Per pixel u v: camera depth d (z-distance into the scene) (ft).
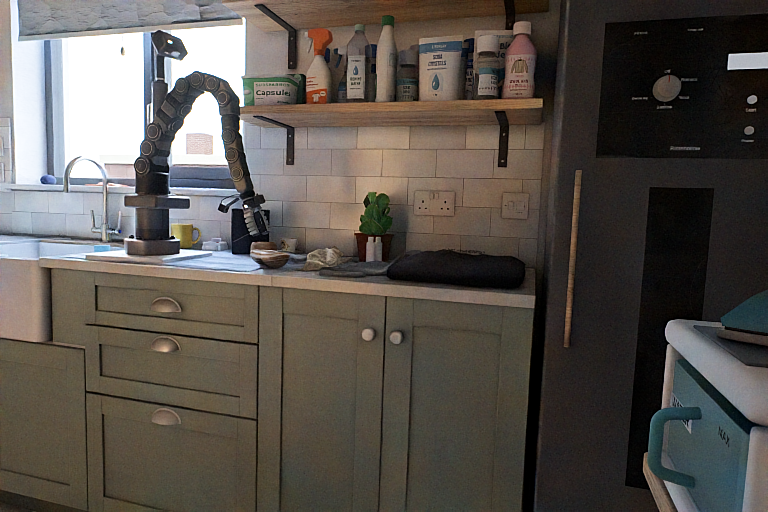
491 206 5.835
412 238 6.125
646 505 3.717
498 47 5.147
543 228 5.726
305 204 6.482
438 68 5.144
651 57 3.475
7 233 7.937
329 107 5.320
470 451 4.169
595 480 3.803
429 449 4.267
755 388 1.160
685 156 3.465
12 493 5.962
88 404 5.235
